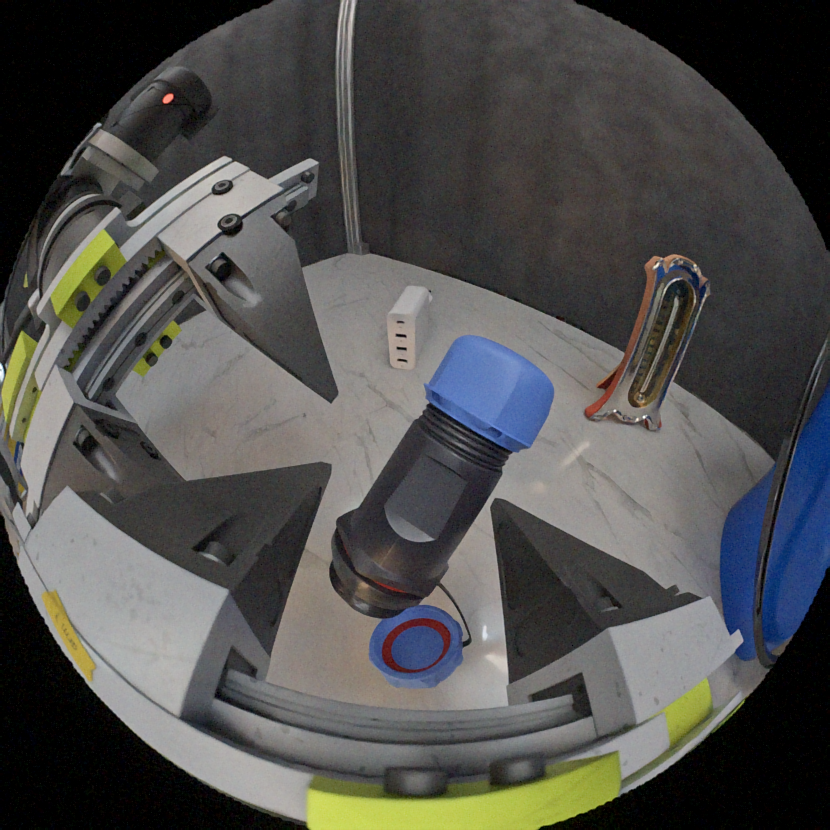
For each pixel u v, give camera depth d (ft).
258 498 0.183
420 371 1.059
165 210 0.182
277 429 0.858
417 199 1.516
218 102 0.704
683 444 0.819
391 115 1.205
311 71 0.916
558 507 0.689
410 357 1.010
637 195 0.765
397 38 0.711
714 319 0.803
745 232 0.482
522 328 1.300
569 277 1.246
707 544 0.548
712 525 0.586
